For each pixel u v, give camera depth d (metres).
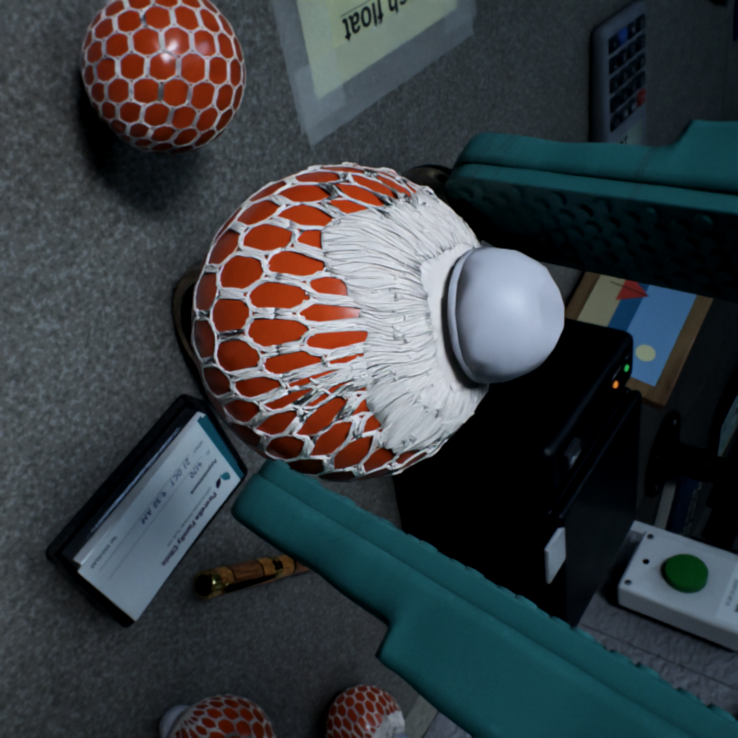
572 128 0.731
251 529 0.134
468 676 0.100
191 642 0.472
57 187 0.333
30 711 0.387
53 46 0.318
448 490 0.580
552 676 0.094
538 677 0.095
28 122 0.317
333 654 0.608
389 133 0.509
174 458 0.397
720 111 1.112
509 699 0.096
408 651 0.106
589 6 0.699
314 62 0.438
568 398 0.539
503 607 0.103
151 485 0.389
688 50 0.941
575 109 0.727
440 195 0.473
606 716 0.089
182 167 0.383
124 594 0.392
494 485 0.551
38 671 0.385
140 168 0.364
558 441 0.512
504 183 0.142
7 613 0.363
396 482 0.624
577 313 0.808
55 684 0.396
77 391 0.365
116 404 0.385
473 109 0.585
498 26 0.585
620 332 0.585
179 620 0.458
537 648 0.097
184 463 0.403
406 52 0.504
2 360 0.332
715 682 0.718
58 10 0.316
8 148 0.313
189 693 0.481
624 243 0.135
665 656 0.744
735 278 0.127
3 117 0.308
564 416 0.526
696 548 0.769
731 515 0.986
